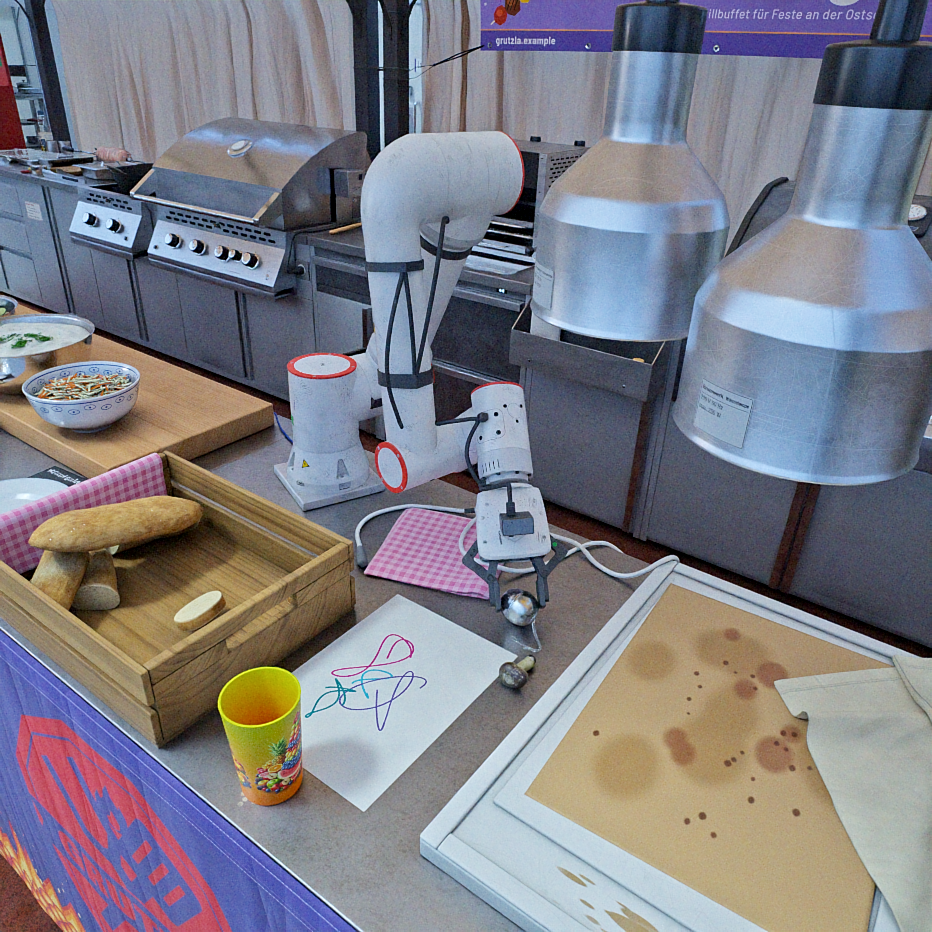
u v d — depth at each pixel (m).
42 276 4.749
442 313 1.239
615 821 0.751
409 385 1.052
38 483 1.308
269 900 0.760
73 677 0.932
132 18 4.572
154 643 0.982
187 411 1.514
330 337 3.369
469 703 0.920
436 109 3.600
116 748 0.877
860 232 0.498
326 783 0.812
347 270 3.118
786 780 0.802
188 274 3.582
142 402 1.545
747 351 0.520
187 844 0.852
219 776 0.816
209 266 3.474
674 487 2.608
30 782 1.188
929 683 0.932
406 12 3.421
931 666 0.960
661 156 0.667
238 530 1.170
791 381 0.507
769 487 2.403
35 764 1.126
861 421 0.508
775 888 0.695
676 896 0.685
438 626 1.043
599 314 0.698
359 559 1.155
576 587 1.134
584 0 2.886
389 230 0.982
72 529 0.981
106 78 5.041
